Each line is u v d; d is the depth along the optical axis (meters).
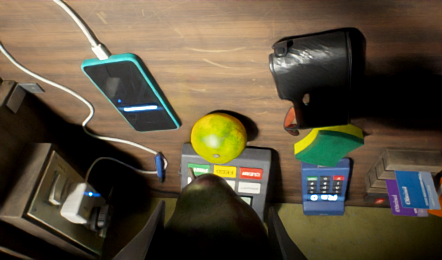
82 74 0.437
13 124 0.457
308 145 0.503
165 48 0.385
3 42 0.399
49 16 0.359
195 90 0.446
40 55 0.413
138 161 0.644
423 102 0.428
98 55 0.392
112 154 0.628
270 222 0.206
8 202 0.433
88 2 0.340
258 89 0.433
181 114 0.496
